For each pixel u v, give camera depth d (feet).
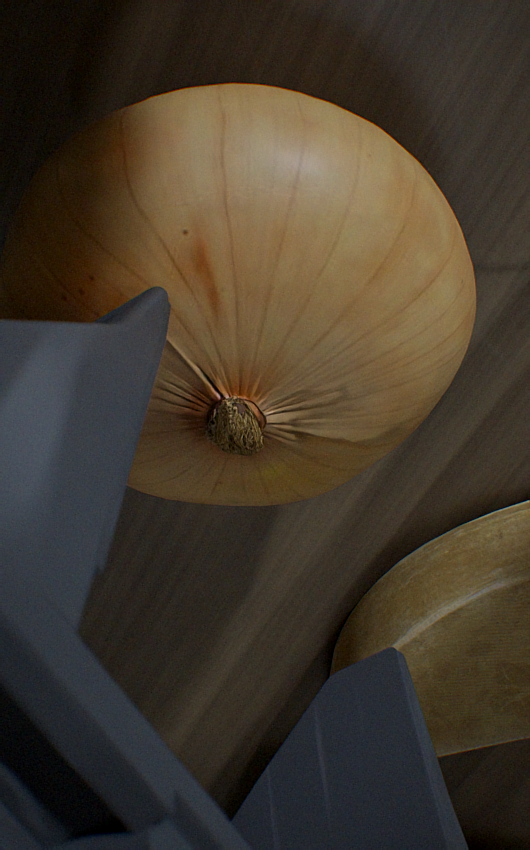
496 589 0.873
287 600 1.003
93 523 0.246
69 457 0.253
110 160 0.562
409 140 0.716
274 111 0.564
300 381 0.596
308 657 1.059
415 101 0.698
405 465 0.903
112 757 0.202
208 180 0.549
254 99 0.570
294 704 1.107
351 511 0.934
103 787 0.205
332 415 0.620
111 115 0.592
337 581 0.990
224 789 1.202
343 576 0.987
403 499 0.929
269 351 0.581
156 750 0.216
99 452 0.274
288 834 0.464
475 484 0.922
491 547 0.897
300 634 1.036
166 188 0.552
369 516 0.939
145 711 1.100
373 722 0.492
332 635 1.040
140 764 0.206
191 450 0.633
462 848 0.431
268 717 1.119
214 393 0.595
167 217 0.552
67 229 0.568
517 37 0.674
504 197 0.747
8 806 0.215
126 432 0.302
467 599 0.880
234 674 1.069
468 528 0.927
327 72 0.682
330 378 0.600
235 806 1.226
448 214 0.617
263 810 0.484
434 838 0.422
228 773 1.182
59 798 0.214
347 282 0.570
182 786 0.219
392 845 0.430
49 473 0.237
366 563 0.977
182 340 0.576
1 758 0.209
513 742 1.178
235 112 0.562
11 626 0.188
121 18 0.652
